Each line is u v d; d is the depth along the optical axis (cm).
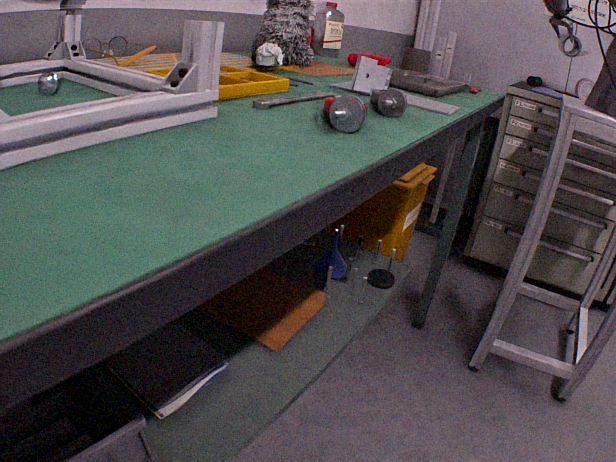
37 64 49.5
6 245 15.5
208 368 73.3
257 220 23.0
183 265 18.2
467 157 113.3
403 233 156.7
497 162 158.4
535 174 148.8
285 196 26.4
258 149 34.4
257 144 35.6
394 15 193.1
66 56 53.0
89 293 14.3
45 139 26.3
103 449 41.4
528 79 171.8
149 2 82.0
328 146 37.8
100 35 74.2
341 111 41.7
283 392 77.5
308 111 50.3
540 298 136.4
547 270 152.1
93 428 55.6
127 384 65.9
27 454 41.9
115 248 17.8
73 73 53.6
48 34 63.5
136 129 33.4
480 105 78.6
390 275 123.6
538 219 95.8
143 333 16.7
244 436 64.6
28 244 16.1
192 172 27.9
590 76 175.0
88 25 70.8
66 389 61.9
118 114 31.3
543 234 151.0
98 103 31.1
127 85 46.4
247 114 45.1
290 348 91.1
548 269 151.8
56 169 24.5
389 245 151.8
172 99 36.2
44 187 21.8
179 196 24.1
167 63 73.6
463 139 221.5
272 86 57.7
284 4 89.8
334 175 31.1
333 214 30.7
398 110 53.0
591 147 131.2
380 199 148.5
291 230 26.0
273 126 41.8
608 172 129.0
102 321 14.4
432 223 213.7
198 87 38.8
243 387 77.0
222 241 20.6
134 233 19.4
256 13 113.2
